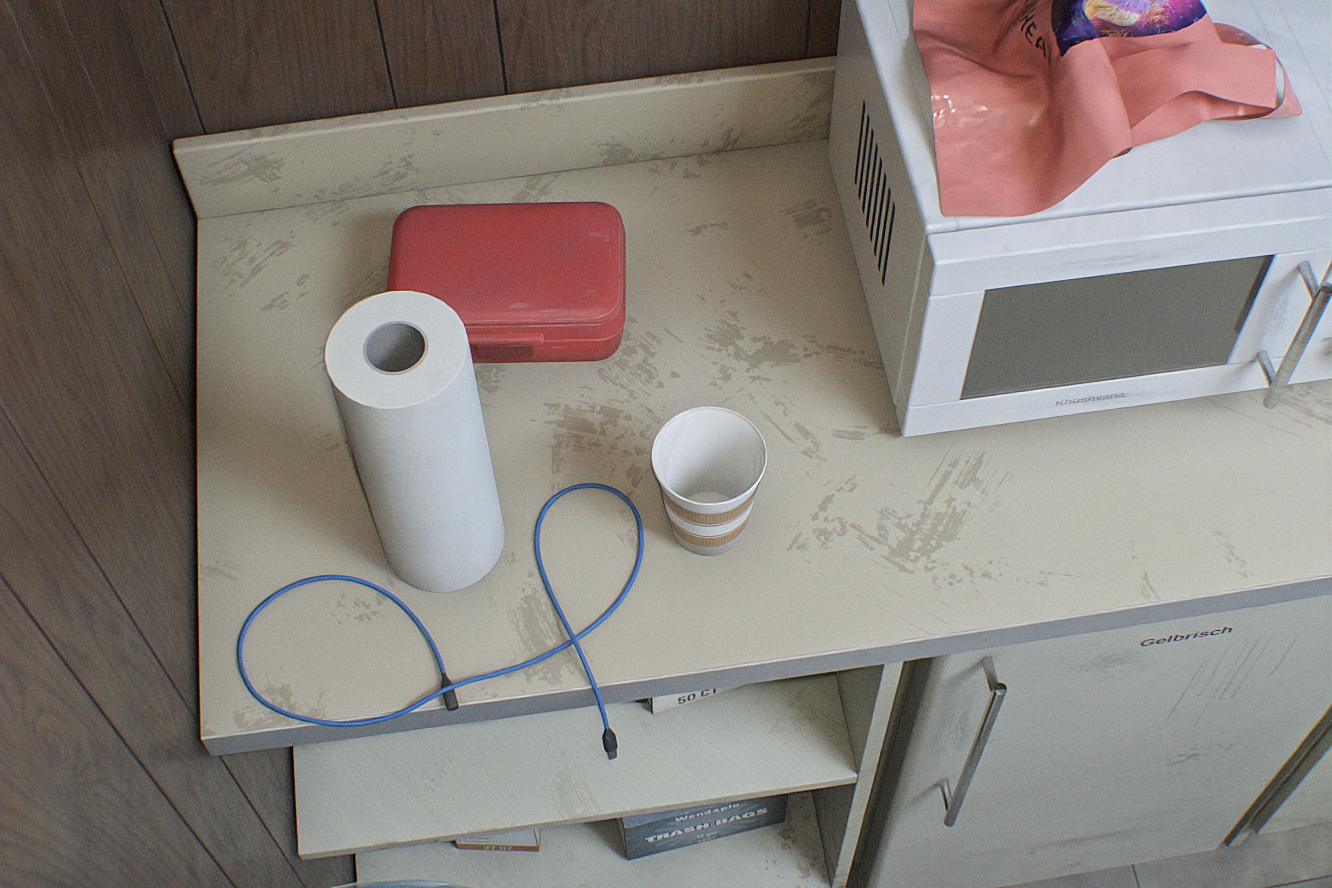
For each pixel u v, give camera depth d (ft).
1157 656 5.112
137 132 4.691
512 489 4.815
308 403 4.981
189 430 4.904
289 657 4.553
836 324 5.092
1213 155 4.307
